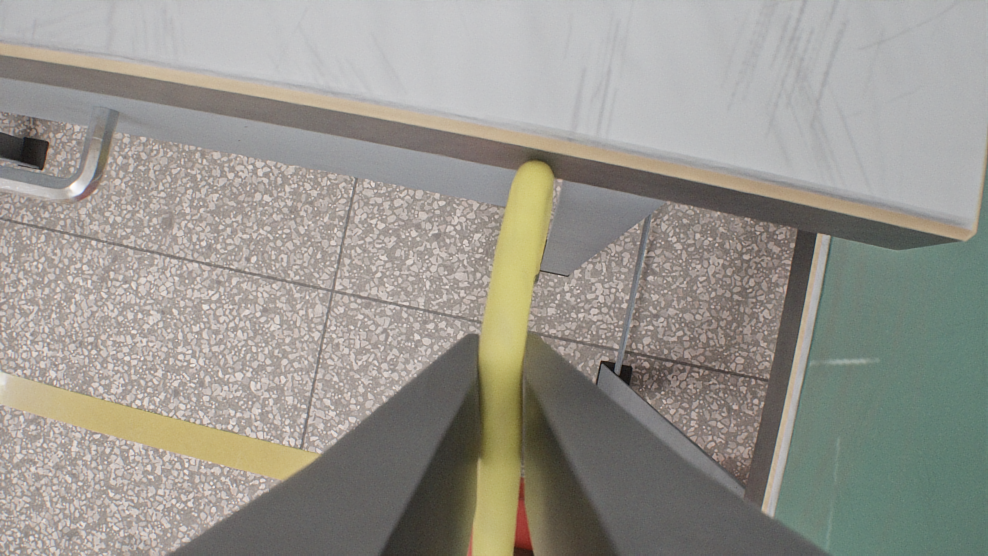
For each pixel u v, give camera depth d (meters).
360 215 1.062
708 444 1.037
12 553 1.064
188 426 1.060
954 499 0.245
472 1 0.103
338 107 0.107
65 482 1.065
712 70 0.102
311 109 0.110
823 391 0.248
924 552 0.245
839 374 0.248
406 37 0.104
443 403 0.075
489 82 0.103
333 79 0.104
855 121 0.101
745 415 1.036
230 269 1.066
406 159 0.225
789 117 0.102
